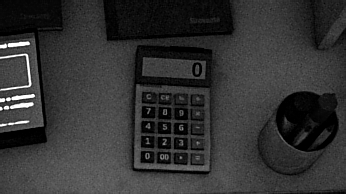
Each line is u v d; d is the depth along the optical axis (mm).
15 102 1015
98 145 1070
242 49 1137
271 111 1115
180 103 1081
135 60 1109
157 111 1078
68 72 1095
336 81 1140
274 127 1014
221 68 1125
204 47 1131
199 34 1134
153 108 1074
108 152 1069
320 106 981
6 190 1038
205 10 1132
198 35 1133
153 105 1080
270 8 1162
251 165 1088
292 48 1147
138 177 1064
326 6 1109
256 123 1107
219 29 1126
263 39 1146
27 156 1054
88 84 1094
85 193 1049
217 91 1114
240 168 1085
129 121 1085
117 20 1111
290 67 1138
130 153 1072
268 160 1074
